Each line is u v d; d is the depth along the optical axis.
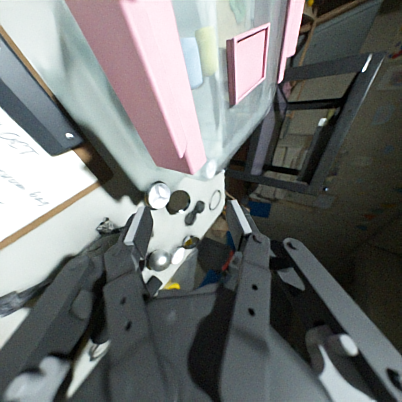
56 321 0.054
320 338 0.052
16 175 0.112
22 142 0.110
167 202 0.247
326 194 2.743
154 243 0.276
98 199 0.170
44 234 0.141
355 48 1.381
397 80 1.574
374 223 2.587
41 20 0.102
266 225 4.324
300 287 0.077
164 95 0.064
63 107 0.122
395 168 2.003
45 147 0.117
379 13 1.406
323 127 0.676
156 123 0.090
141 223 0.094
